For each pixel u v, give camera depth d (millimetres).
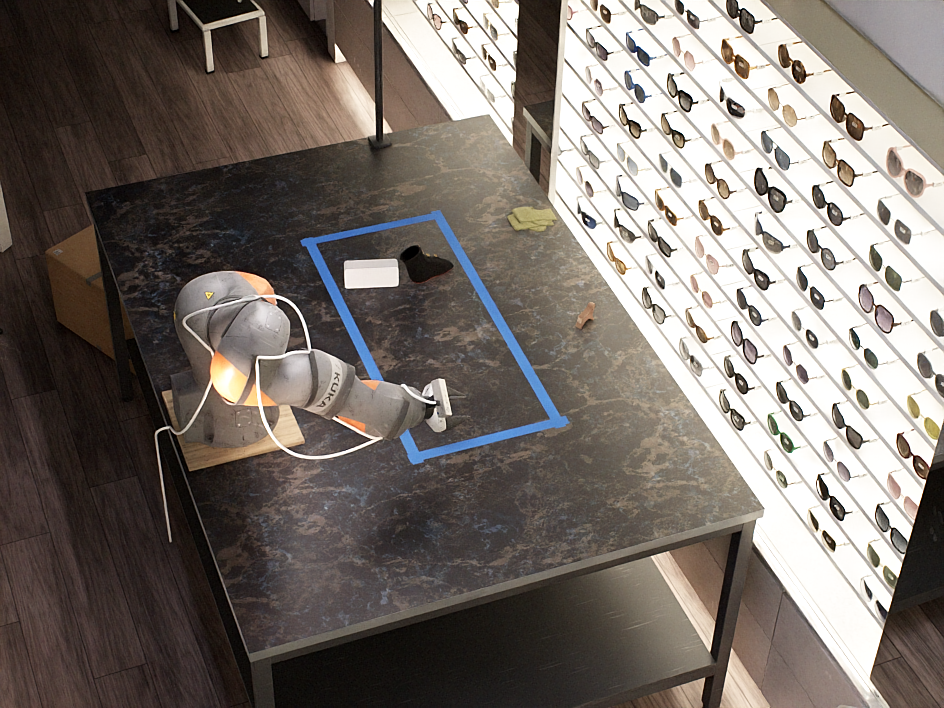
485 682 4416
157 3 7468
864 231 3783
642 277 4991
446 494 4112
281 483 4127
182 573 4978
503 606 4611
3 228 6063
